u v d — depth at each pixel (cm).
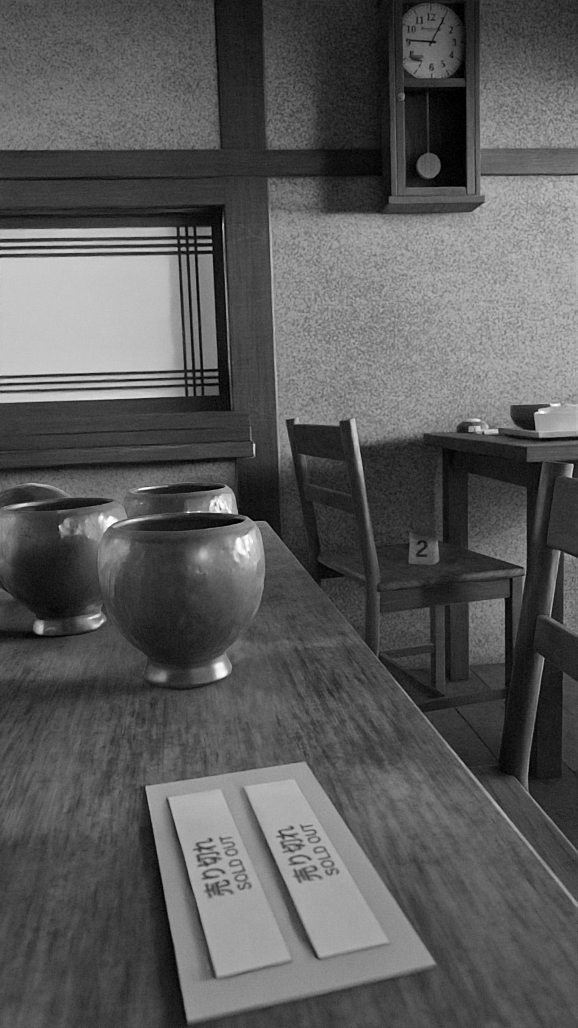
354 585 231.6
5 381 221.8
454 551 196.5
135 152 208.7
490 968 20.8
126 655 48.2
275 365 220.8
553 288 226.6
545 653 82.0
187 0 206.7
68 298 220.8
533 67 218.1
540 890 23.9
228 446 214.0
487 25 215.4
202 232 222.3
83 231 218.9
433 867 25.3
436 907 23.3
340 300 220.7
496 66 217.0
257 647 48.8
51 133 207.4
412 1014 19.3
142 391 226.1
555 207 223.7
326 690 41.2
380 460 227.7
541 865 25.2
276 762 33.1
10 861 26.5
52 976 21.0
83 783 31.9
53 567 50.0
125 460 211.6
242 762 33.2
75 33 204.9
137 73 207.7
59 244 218.7
